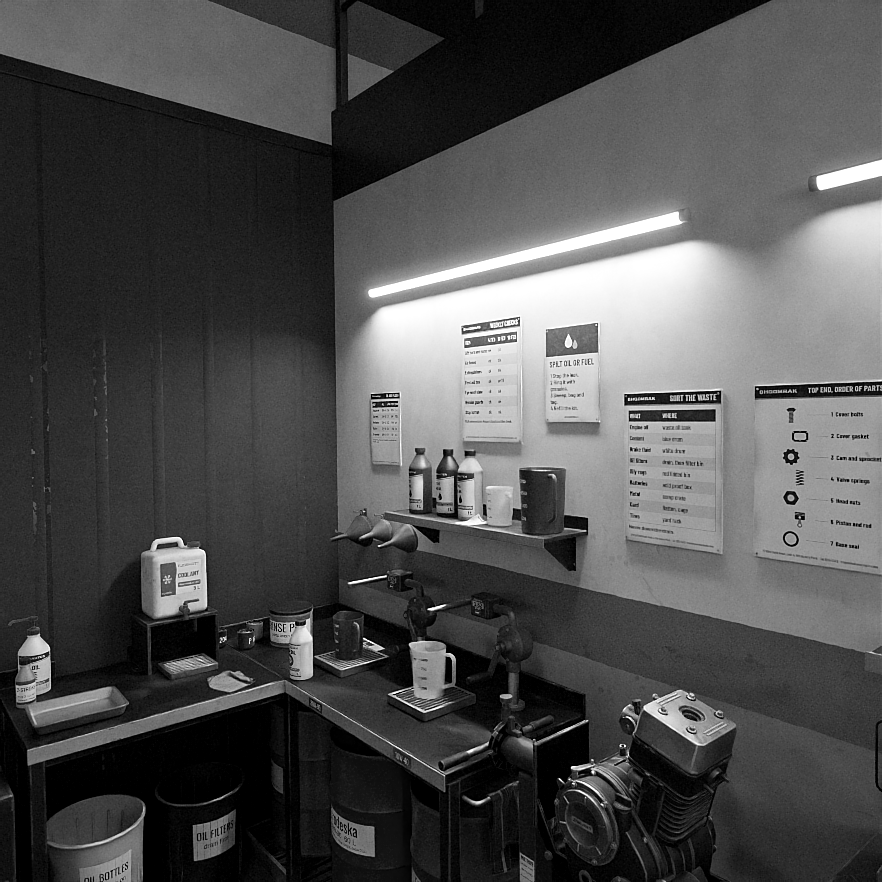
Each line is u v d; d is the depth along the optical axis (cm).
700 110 181.5
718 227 178.6
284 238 304.2
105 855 215.6
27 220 241.9
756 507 172.4
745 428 174.5
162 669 251.7
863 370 153.8
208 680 241.8
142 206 266.3
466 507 234.3
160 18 269.5
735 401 176.3
